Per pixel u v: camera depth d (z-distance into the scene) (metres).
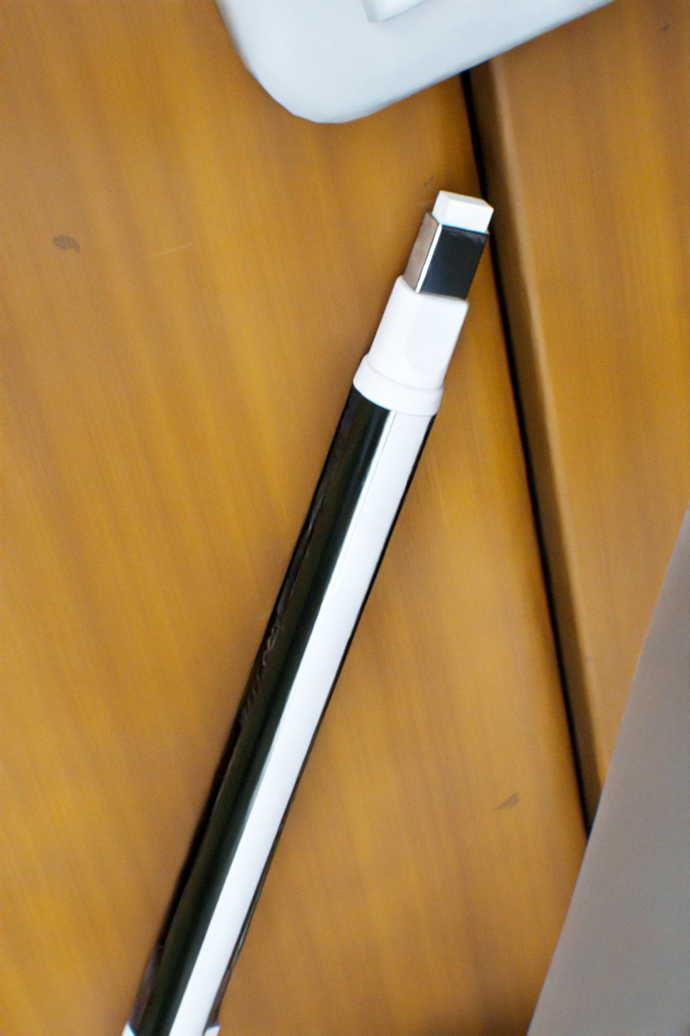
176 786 0.239
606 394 0.234
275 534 0.227
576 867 0.271
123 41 0.193
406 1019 0.273
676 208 0.224
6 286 0.201
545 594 0.250
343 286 0.214
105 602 0.223
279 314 0.213
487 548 0.238
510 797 0.259
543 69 0.210
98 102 0.195
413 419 0.214
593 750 0.263
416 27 0.188
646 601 0.251
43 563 0.218
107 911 0.245
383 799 0.252
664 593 0.052
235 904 0.239
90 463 0.214
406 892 0.261
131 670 0.229
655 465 0.241
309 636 0.224
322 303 0.214
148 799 0.239
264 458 0.221
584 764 0.269
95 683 0.228
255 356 0.215
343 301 0.215
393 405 0.213
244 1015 0.262
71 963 0.247
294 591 0.223
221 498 0.222
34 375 0.207
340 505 0.218
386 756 0.249
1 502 0.213
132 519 0.219
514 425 0.233
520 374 0.235
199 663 0.232
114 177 0.199
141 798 0.239
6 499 0.213
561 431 0.234
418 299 0.209
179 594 0.226
